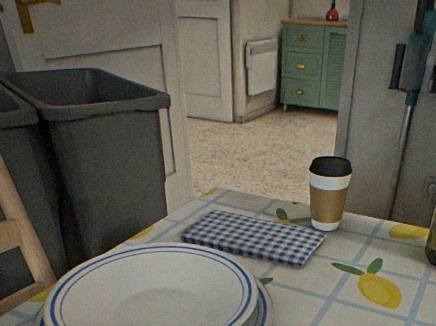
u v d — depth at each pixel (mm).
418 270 611
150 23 1968
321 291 563
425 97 1821
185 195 2587
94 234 1030
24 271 966
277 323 506
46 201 935
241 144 3761
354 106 1958
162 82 2164
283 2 4421
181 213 748
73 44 1643
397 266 619
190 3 3875
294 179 3091
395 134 1949
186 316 487
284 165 3334
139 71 2004
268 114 4698
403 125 1845
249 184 2990
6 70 1577
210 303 501
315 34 4243
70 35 1622
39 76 1181
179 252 550
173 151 2378
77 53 1669
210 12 3844
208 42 4007
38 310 516
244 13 3855
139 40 1936
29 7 1456
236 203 788
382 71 1836
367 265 619
